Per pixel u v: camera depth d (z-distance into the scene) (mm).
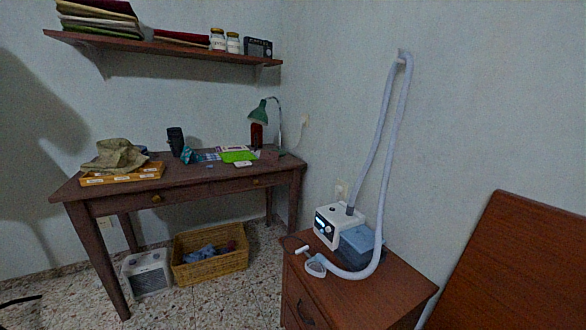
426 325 663
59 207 1100
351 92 865
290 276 807
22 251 1090
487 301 505
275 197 1805
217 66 1220
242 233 1456
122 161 827
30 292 1108
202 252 1353
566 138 387
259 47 1161
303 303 731
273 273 1328
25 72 871
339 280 639
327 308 554
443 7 534
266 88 1411
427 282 647
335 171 1035
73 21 756
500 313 485
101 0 772
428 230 655
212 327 1004
